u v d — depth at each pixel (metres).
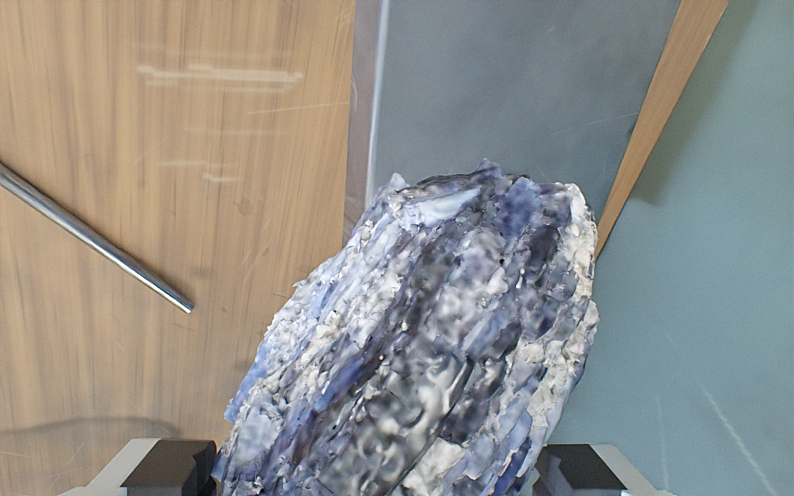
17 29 0.107
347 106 0.146
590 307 0.087
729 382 0.181
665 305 0.204
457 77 0.130
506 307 0.068
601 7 0.136
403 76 0.124
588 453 0.090
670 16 0.147
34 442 0.165
